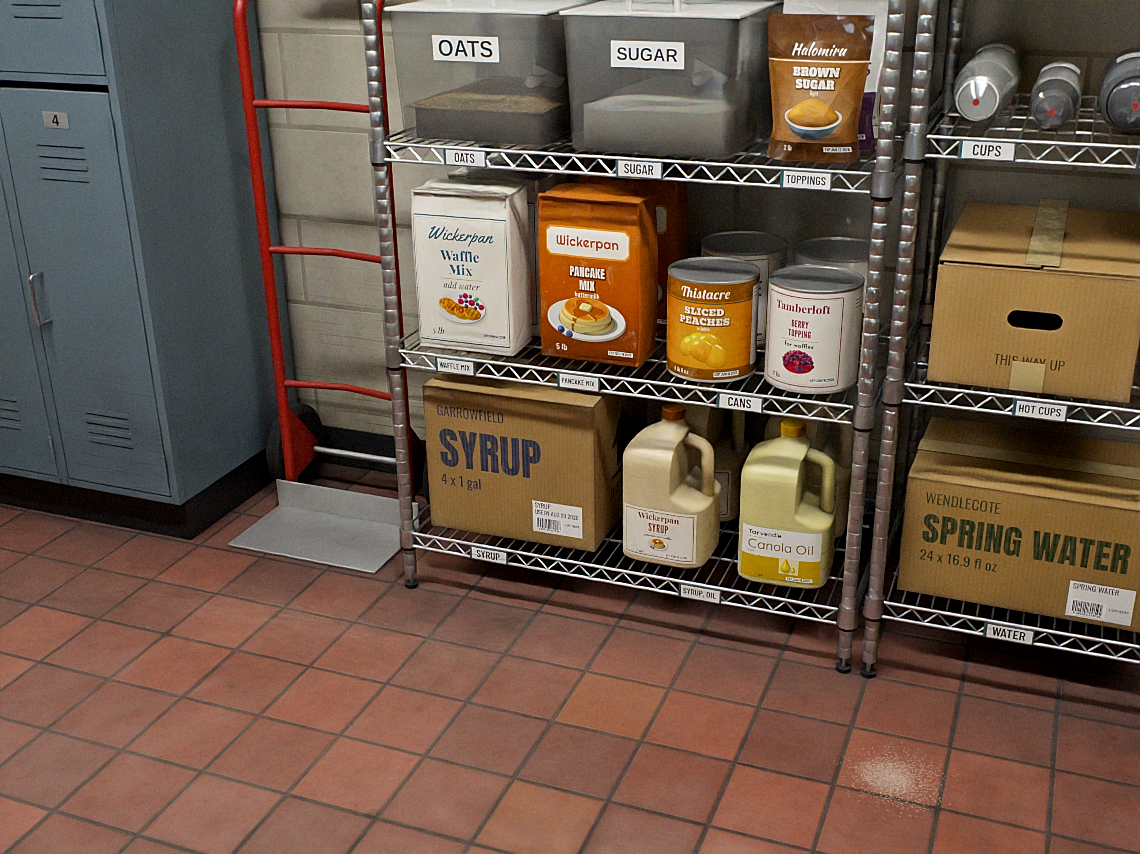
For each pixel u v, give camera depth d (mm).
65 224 2519
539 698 2207
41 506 2893
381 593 2542
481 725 2138
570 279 2226
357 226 2839
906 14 2260
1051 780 1988
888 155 1904
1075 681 2230
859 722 2131
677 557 2339
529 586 2559
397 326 2346
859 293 2083
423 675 2276
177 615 2476
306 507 2870
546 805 1951
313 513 2857
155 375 2581
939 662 2290
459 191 2233
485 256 2243
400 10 2117
